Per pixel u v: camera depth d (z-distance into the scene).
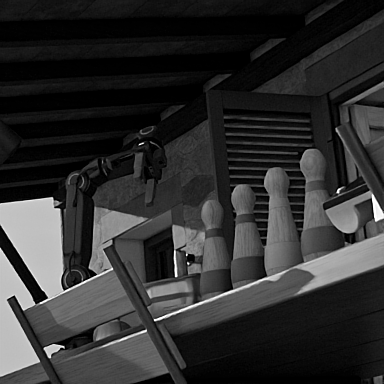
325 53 6.093
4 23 5.257
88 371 1.976
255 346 1.955
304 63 6.253
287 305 1.563
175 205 7.380
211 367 2.178
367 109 6.086
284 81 6.404
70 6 5.277
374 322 1.789
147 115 7.588
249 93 5.825
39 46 5.409
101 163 2.546
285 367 2.284
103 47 5.984
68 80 6.059
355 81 5.886
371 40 5.775
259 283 1.585
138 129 7.517
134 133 7.929
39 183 8.866
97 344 2.003
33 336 2.068
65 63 6.035
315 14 6.209
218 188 5.598
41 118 7.043
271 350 2.010
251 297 1.599
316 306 1.591
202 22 5.894
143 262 8.184
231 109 5.775
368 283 1.453
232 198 1.912
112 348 1.880
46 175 8.318
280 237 1.786
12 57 5.782
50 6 5.214
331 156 5.986
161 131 7.431
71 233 2.511
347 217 1.522
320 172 1.740
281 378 2.469
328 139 6.019
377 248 1.374
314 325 1.764
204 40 5.955
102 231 8.245
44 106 6.537
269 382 2.447
